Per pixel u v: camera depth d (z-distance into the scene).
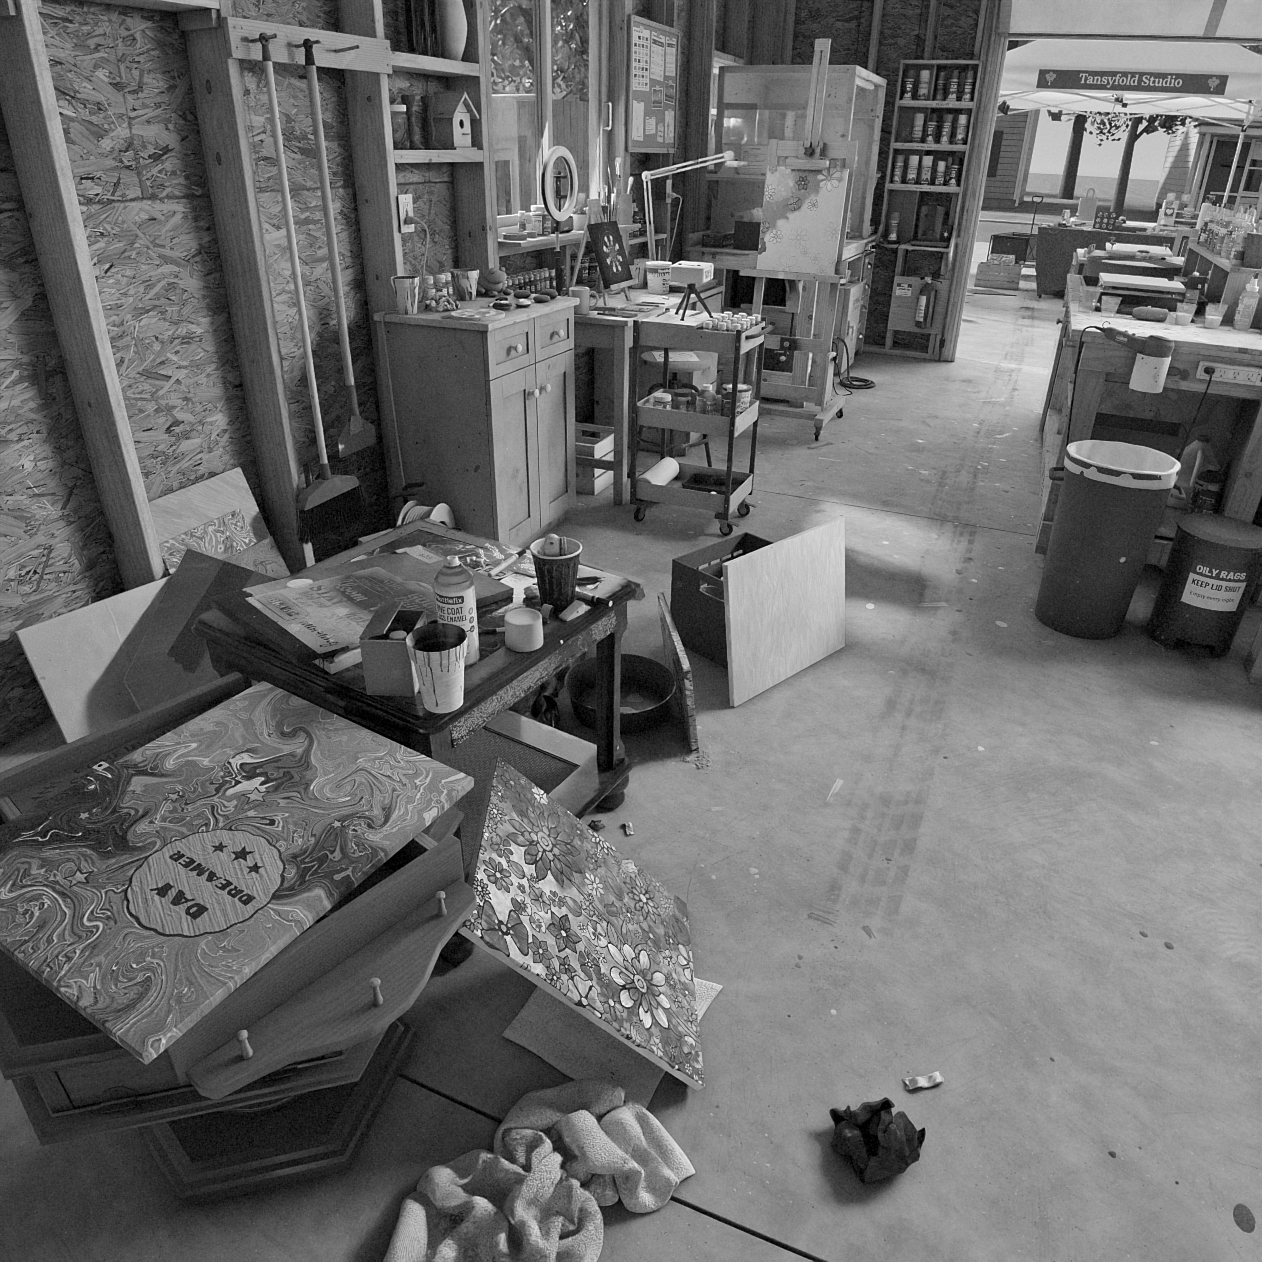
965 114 5.781
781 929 1.725
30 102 1.765
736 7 5.299
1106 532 2.604
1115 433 3.033
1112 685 2.539
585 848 1.608
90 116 1.990
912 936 1.712
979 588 3.094
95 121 2.004
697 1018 1.519
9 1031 0.926
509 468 3.027
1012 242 11.046
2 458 1.984
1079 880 1.847
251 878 1.005
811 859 1.898
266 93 2.430
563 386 3.261
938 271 6.401
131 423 2.278
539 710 2.287
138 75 2.073
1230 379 2.710
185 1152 1.240
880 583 3.115
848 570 3.206
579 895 1.494
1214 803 2.072
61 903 0.943
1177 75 7.029
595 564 3.213
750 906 1.777
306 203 2.660
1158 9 4.964
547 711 2.307
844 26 5.949
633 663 2.479
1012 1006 1.568
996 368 6.341
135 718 1.281
